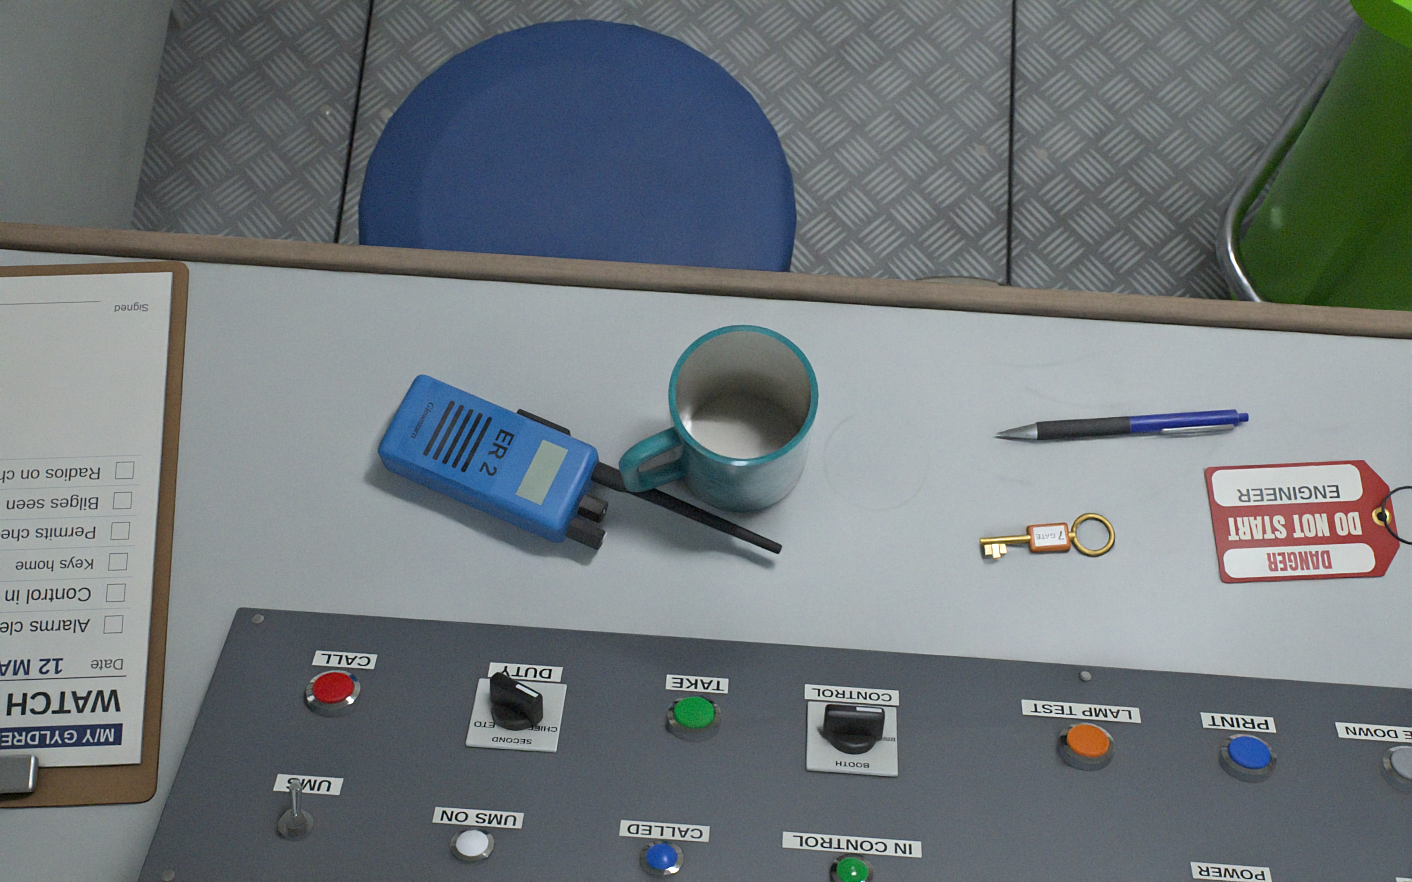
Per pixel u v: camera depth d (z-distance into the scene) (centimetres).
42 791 106.5
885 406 114.5
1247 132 205.0
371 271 117.7
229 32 209.1
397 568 111.1
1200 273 199.5
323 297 116.9
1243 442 113.7
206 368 115.3
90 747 107.0
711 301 116.8
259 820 97.4
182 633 109.8
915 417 114.2
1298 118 191.8
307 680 105.1
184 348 115.6
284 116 205.7
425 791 99.3
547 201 146.8
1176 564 111.2
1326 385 114.9
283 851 95.9
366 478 112.9
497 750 101.7
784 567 111.1
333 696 103.0
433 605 110.4
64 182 172.4
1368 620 110.1
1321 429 114.0
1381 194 161.9
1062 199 202.4
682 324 116.3
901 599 110.5
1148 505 112.4
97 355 114.9
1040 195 202.5
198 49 208.4
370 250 117.0
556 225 146.1
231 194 202.6
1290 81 207.1
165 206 202.1
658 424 114.1
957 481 112.9
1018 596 110.6
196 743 101.3
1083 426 113.0
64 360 114.8
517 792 99.5
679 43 152.7
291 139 204.7
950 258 200.1
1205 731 104.7
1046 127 205.2
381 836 96.9
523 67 150.9
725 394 114.1
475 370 115.3
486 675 105.9
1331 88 162.2
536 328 116.2
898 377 115.1
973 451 113.5
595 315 116.5
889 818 99.0
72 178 174.3
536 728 102.5
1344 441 113.7
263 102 206.2
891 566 111.1
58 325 115.6
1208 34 209.0
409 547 111.5
